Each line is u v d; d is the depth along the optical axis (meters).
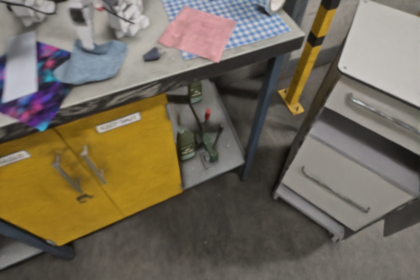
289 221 1.289
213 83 1.614
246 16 0.714
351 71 0.626
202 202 1.338
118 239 1.223
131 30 0.637
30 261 1.161
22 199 0.711
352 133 0.857
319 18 1.263
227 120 1.442
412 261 1.192
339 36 1.812
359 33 0.722
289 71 1.858
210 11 0.725
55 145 0.617
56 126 0.579
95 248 1.198
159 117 0.709
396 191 0.779
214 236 1.240
